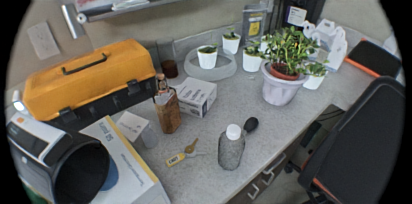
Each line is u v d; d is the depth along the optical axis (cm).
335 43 86.9
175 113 50.0
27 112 46.8
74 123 50.6
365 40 81.7
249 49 75.3
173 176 42.8
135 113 59.2
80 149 30.3
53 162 19.4
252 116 57.3
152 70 58.1
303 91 66.5
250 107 60.5
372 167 48.8
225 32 93.9
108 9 56.2
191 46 85.0
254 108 60.1
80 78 45.2
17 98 44.9
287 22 111.1
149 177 29.6
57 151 19.9
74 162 30.5
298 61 52.0
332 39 89.3
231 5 88.8
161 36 74.8
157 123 55.7
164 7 68.5
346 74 75.6
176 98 47.9
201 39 86.5
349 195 59.5
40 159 17.9
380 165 45.9
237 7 92.0
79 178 28.5
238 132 36.0
